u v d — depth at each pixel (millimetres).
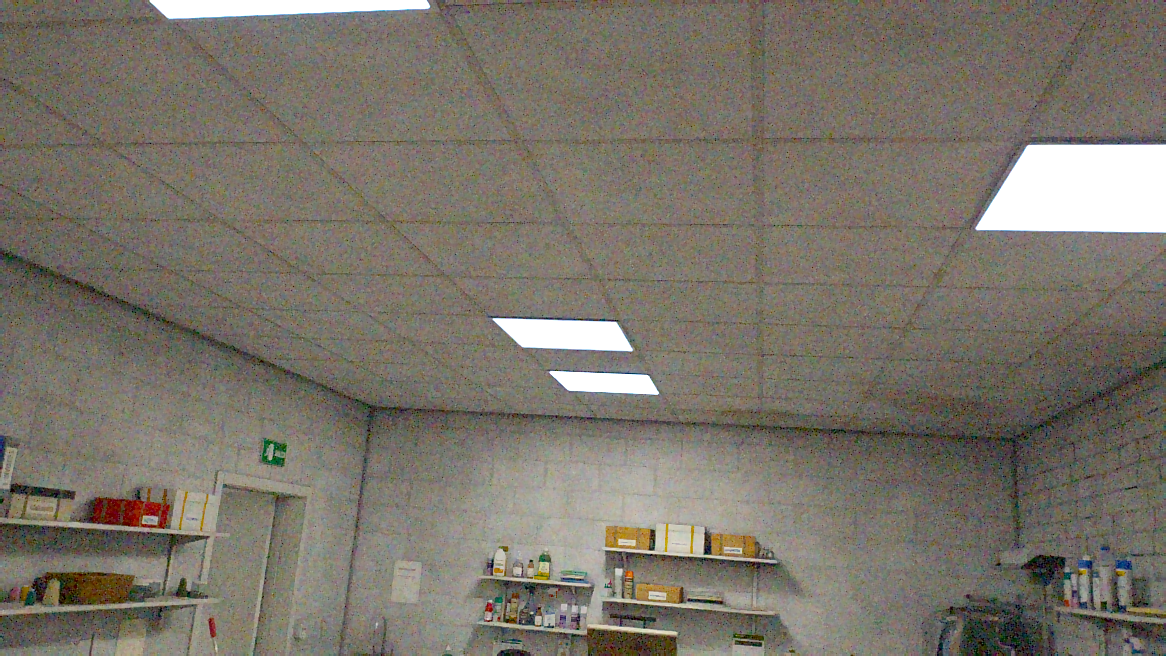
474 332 4580
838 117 2138
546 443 7115
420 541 7103
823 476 6697
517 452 7139
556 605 6808
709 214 2796
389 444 7336
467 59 2010
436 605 6963
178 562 5028
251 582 6282
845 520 6599
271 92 2234
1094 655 4832
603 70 2013
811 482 6702
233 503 6480
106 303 4419
